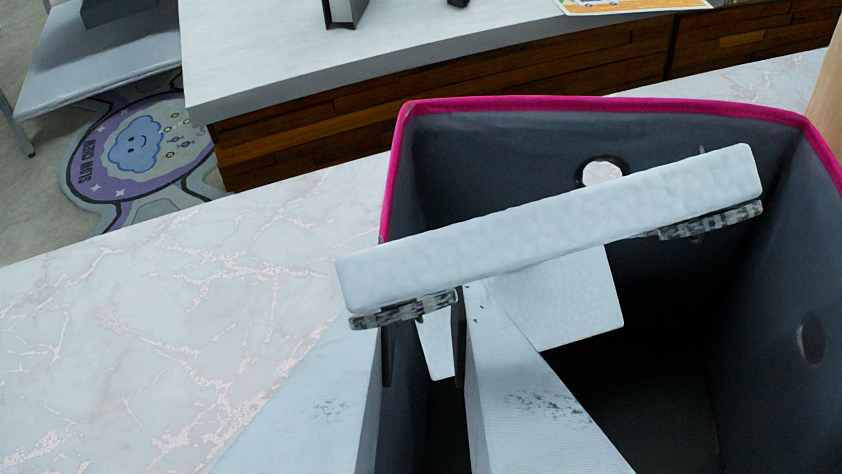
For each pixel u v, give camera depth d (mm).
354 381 99
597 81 1042
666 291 479
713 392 480
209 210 714
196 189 1997
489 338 115
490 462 78
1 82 2794
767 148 360
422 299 88
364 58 823
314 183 735
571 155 387
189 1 1027
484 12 900
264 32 903
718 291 469
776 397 363
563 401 93
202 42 901
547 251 84
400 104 922
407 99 920
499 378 100
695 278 462
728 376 442
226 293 623
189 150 2156
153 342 583
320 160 949
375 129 939
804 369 330
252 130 856
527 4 914
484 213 428
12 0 3751
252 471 75
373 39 858
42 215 1988
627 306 495
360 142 953
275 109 851
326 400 93
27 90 2219
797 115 337
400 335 333
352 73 833
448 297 90
